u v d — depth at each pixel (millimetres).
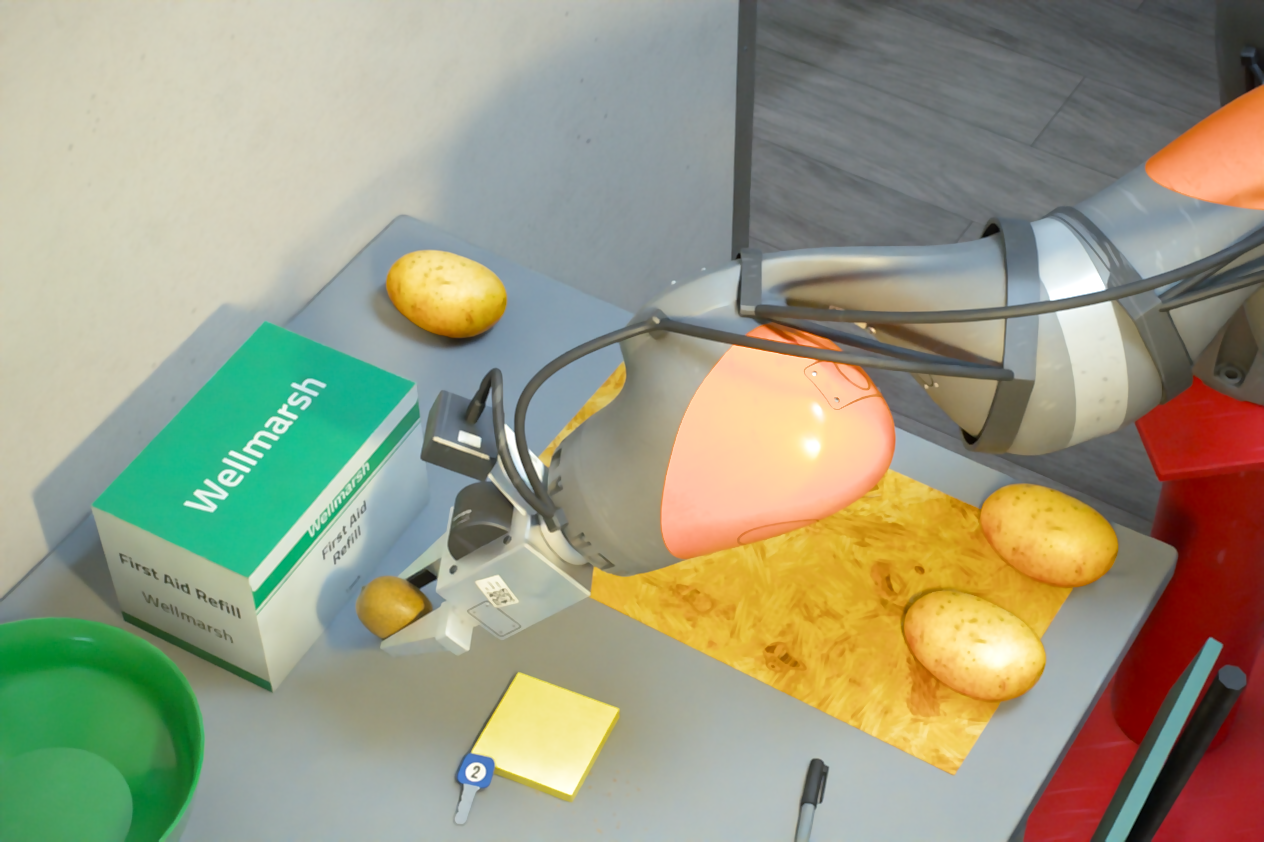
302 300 1796
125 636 1473
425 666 1547
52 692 1501
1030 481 2642
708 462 1261
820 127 3091
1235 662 2244
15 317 1488
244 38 1589
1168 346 1293
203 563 1459
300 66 1663
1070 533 1550
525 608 1397
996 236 1332
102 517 1488
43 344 1526
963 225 2950
